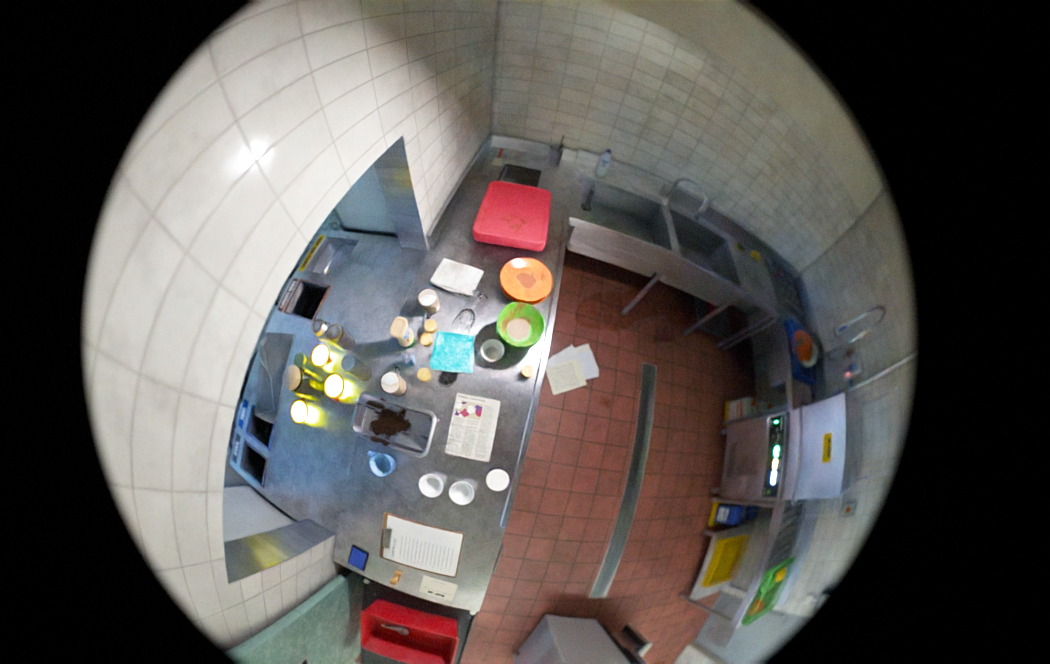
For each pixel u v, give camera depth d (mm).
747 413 1611
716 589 1035
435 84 660
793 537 632
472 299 1165
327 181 454
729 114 761
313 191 425
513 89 1207
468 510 850
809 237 1051
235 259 283
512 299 1135
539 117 1382
